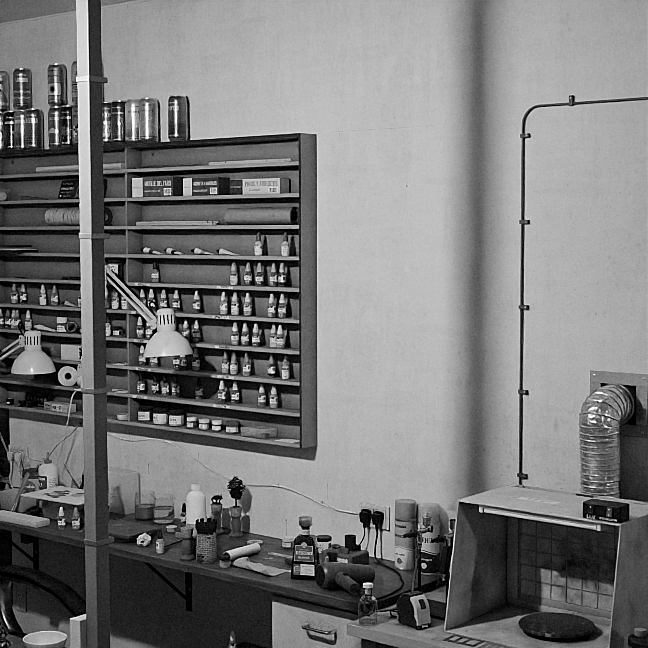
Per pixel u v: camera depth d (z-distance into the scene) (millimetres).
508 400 3696
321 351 4122
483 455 3760
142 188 4490
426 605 3312
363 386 4024
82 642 2975
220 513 4341
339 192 4039
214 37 4337
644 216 3401
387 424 3973
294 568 3764
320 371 4130
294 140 4136
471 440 3783
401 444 3944
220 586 4468
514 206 3647
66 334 4786
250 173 4263
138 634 4749
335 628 3646
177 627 4616
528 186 3615
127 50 4607
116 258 4699
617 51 3423
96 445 2929
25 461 5097
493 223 3694
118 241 4687
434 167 3810
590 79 3477
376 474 4012
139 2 4553
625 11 3402
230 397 4379
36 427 5055
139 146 4481
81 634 2972
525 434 3667
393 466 3968
